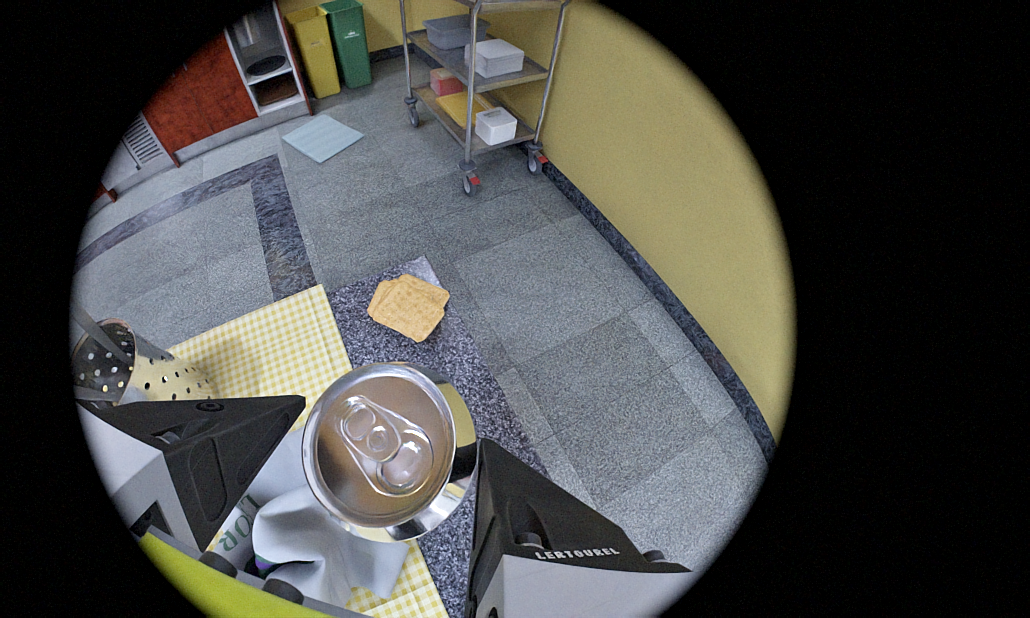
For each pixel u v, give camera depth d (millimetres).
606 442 1156
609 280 1478
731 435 1127
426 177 1848
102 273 1665
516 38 1510
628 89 1102
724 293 1089
